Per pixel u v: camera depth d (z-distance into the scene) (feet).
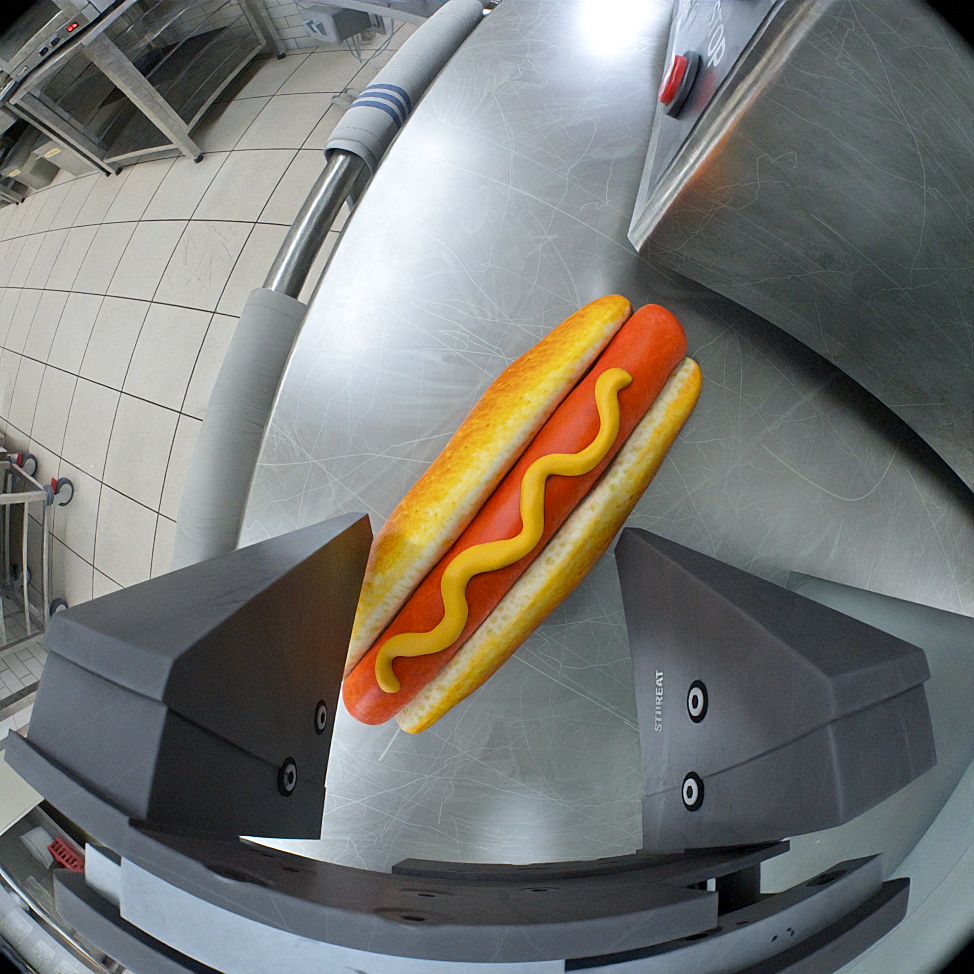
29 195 3.125
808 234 0.260
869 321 0.315
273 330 0.725
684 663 0.251
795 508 0.526
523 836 0.553
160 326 3.376
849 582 0.534
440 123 0.493
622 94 0.488
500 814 0.549
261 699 0.184
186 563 0.719
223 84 2.742
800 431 0.520
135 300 3.352
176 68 2.025
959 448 0.384
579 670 0.536
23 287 3.274
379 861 0.556
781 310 0.406
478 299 0.510
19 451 3.421
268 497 0.522
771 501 0.525
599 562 0.528
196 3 1.574
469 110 0.492
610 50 0.479
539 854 0.556
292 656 0.229
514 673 0.535
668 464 0.522
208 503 0.728
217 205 3.306
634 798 0.550
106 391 3.403
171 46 1.967
